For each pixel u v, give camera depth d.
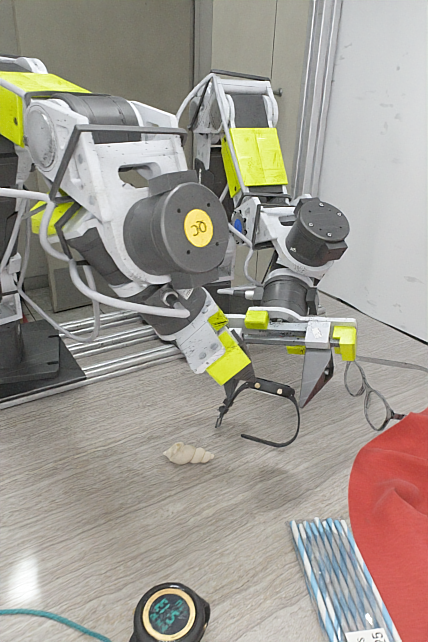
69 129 0.292
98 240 0.330
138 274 0.319
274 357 0.763
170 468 0.535
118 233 0.308
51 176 0.325
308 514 0.483
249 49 1.274
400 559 0.434
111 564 0.426
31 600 0.394
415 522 0.455
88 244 0.333
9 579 0.410
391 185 0.812
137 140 0.344
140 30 2.179
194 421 0.611
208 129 0.629
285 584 0.414
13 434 0.578
